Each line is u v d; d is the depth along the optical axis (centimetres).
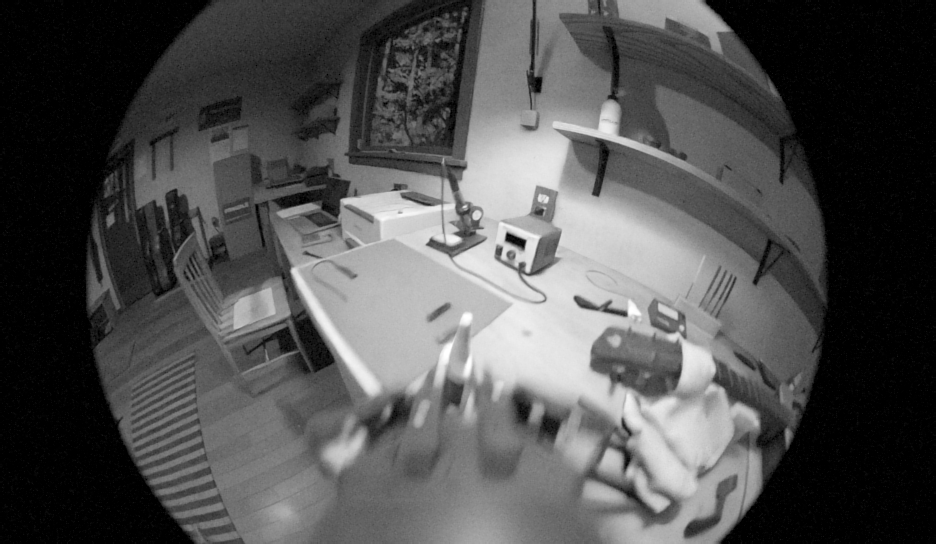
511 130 68.3
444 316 35.4
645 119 38.5
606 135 38.0
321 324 30.4
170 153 74.6
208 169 137.4
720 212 31.6
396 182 119.3
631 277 58.5
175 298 115.7
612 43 27.8
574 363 29.5
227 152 149.6
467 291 41.9
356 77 110.5
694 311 37.6
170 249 122.2
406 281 42.4
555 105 54.8
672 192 41.6
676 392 17.7
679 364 19.3
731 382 12.9
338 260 46.2
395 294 38.6
